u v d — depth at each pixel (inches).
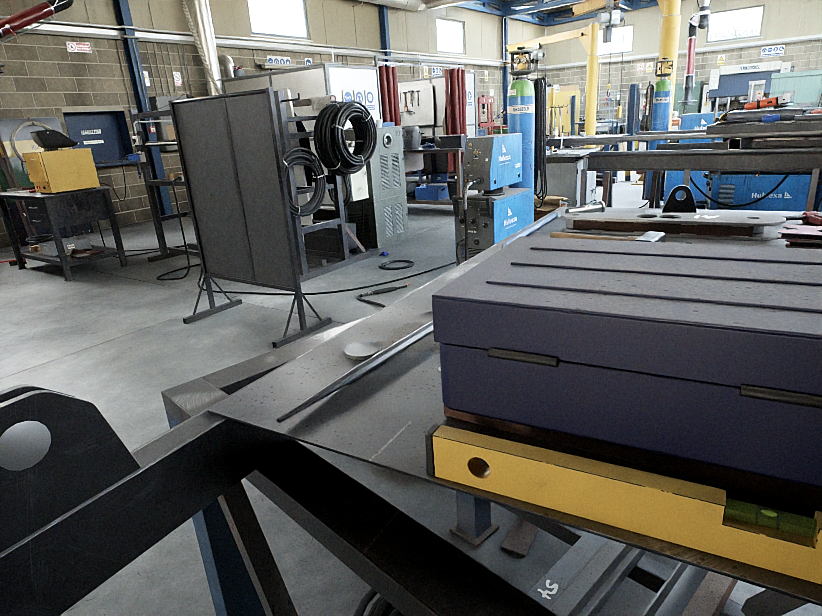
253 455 30.21
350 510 26.77
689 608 46.18
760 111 157.05
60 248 211.23
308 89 306.19
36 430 20.54
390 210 238.07
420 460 23.42
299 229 186.43
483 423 25.49
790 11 641.63
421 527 25.34
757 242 54.21
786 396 16.81
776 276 21.16
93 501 22.59
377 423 26.52
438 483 21.95
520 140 175.75
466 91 413.20
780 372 16.96
